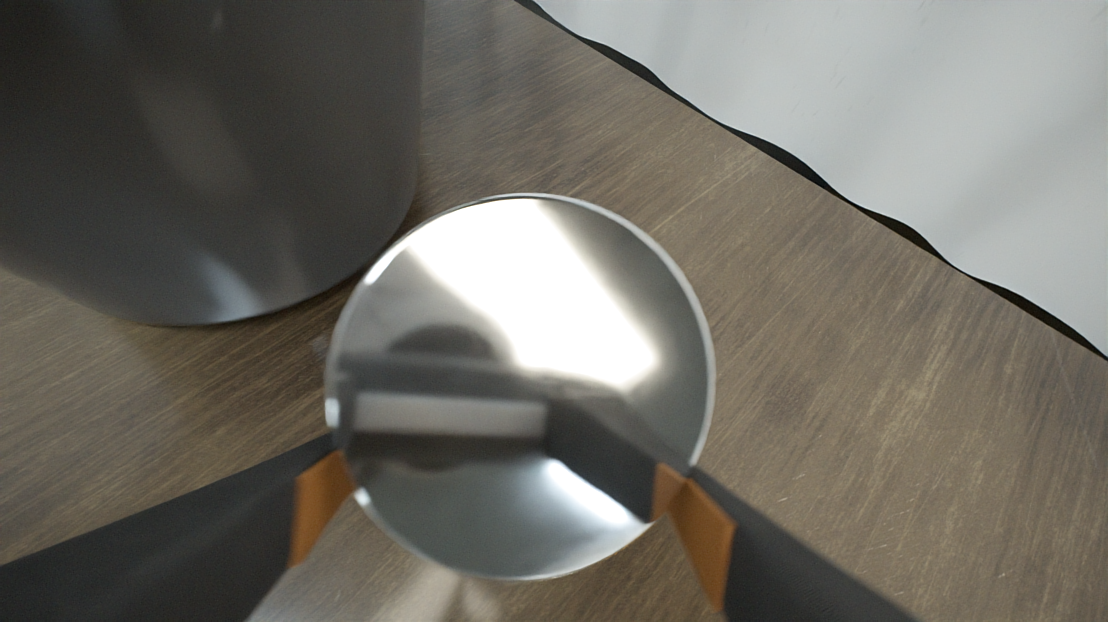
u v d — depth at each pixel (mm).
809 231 381
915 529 261
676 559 242
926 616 238
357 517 238
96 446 244
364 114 210
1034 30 278
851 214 397
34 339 272
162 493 235
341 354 65
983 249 355
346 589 221
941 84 320
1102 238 313
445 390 67
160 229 185
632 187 389
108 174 155
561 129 422
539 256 69
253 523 51
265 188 194
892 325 337
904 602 241
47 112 132
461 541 68
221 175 177
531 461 70
